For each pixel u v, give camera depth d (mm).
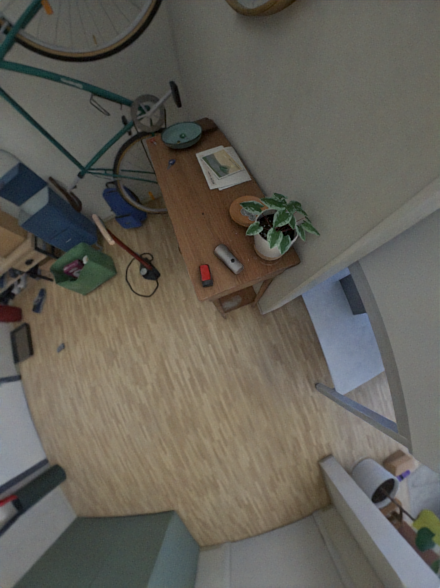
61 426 1117
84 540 708
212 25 209
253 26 148
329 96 153
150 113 547
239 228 453
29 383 1165
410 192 137
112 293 1290
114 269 1292
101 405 1158
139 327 1251
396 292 359
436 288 253
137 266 1322
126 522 922
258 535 979
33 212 832
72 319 1258
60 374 1187
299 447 1120
